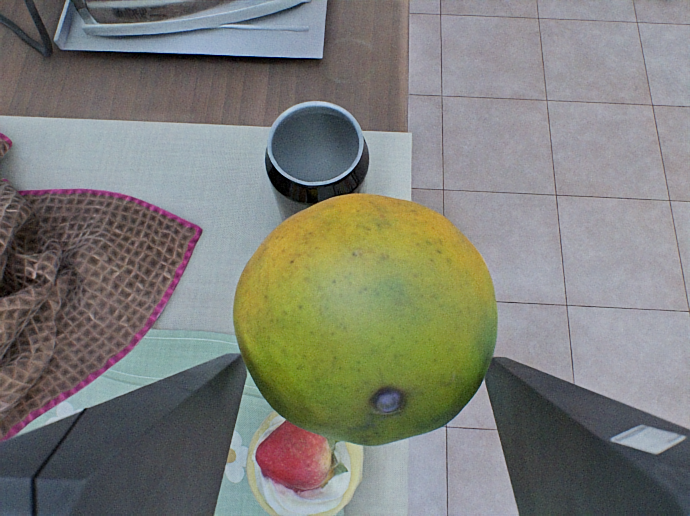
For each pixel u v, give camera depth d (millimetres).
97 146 416
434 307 116
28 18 477
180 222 388
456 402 126
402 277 115
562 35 1442
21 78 453
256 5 439
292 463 271
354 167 280
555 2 1483
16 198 360
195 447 109
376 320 113
